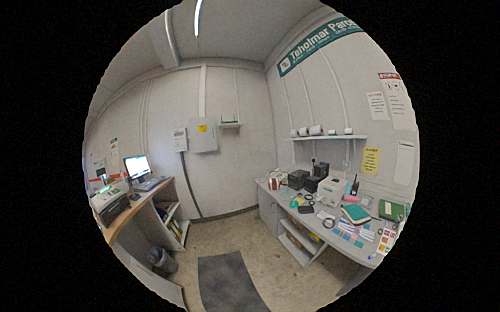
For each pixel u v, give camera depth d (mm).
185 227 876
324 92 551
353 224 189
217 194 1208
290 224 654
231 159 1239
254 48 842
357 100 305
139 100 566
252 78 1207
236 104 1162
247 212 1406
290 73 818
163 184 677
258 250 688
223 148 1184
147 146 754
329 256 336
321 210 409
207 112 1049
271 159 1480
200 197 1117
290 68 766
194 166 1061
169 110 840
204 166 1112
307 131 782
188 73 832
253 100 1261
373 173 270
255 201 1457
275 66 995
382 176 190
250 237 891
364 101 253
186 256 482
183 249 542
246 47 812
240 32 502
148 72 487
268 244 755
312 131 667
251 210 1449
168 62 525
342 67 277
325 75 461
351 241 124
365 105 257
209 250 658
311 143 847
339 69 313
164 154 884
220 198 1229
